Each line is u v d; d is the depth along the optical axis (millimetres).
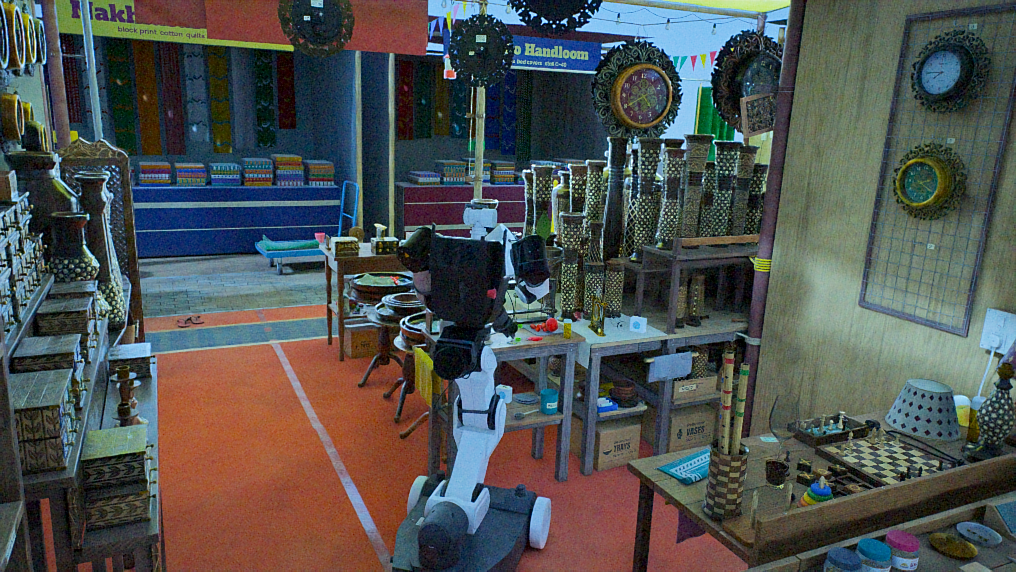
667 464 2121
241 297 6583
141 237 7924
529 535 2888
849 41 3090
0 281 1586
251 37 5782
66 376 1473
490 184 9799
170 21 5610
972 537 1724
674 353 3644
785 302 3497
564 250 3641
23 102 3246
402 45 6304
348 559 2849
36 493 1355
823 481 1845
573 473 3597
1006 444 2364
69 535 1394
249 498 3259
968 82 2601
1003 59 2549
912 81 2794
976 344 2694
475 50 4138
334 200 8726
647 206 3801
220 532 2997
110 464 1457
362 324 5234
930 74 2701
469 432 2857
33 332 1842
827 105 3208
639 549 2167
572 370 3382
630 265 3815
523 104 12100
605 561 2901
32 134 2795
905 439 2366
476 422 2834
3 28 2788
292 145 10760
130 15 7262
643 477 2063
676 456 2176
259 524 3063
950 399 2383
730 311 4058
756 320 3662
